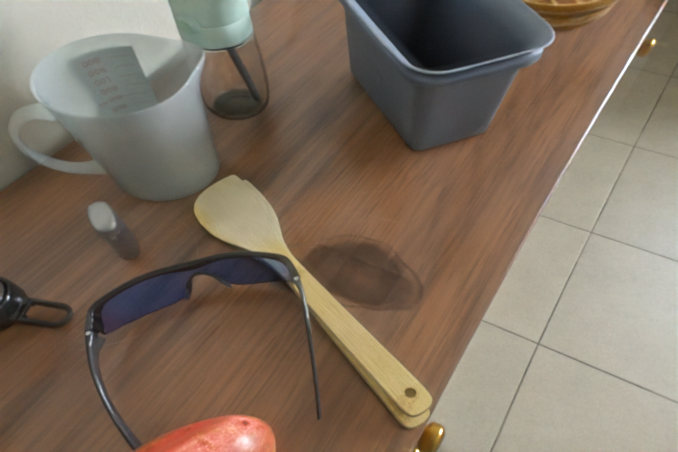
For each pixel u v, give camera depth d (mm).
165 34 631
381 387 389
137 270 465
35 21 493
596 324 1250
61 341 427
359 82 606
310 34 672
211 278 459
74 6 518
